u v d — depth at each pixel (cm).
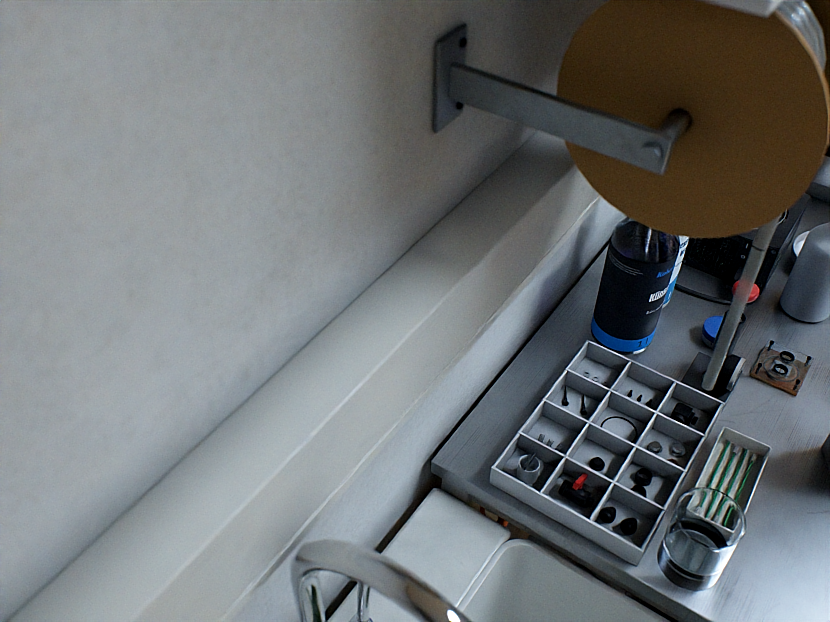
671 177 66.4
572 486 95.9
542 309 118.3
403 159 67.0
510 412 106.3
